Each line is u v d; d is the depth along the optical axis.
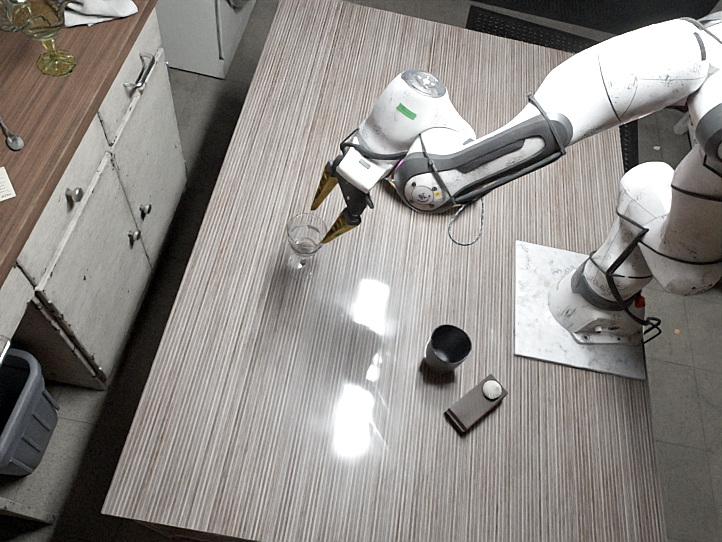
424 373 1.174
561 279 1.308
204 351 1.131
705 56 0.674
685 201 0.884
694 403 2.040
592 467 1.128
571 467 1.122
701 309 2.246
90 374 1.635
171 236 2.070
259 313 1.187
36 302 1.222
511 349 1.230
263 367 1.132
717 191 0.836
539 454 1.125
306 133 1.446
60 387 1.758
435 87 0.839
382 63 1.613
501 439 1.129
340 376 1.146
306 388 1.124
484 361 1.207
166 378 1.094
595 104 0.724
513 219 1.405
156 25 1.504
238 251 1.252
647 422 1.192
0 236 1.025
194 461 1.029
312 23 1.653
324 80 1.547
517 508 1.069
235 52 2.575
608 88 0.709
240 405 1.089
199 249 1.241
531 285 1.305
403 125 0.857
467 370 1.191
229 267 1.230
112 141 1.403
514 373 1.203
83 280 1.387
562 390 1.200
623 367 1.235
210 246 1.248
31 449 1.534
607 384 1.221
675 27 0.676
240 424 1.072
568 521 1.071
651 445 1.168
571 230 1.414
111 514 0.969
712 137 0.687
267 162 1.383
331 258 1.277
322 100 1.510
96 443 1.694
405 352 1.191
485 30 2.892
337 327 1.197
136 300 1.811
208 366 1.117
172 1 2.167
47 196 1.107
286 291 1.221
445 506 1.052
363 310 1.225
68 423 1.710
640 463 1.146
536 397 1.184
